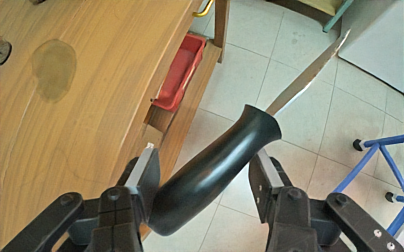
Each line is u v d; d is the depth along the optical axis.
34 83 0.240
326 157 0.957
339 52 0.998
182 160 0.985
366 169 0.929
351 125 0.975
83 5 0.259
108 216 0.061
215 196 0.094
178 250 0.908
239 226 0.918
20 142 0.226
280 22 1.099
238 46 1.080
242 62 1.061
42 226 0.053
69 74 0.238
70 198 0.065
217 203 0.945
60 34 0.252
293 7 1.117
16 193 0.213
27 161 0.221
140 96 0.228
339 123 0.981
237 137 0.094
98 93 0.231
